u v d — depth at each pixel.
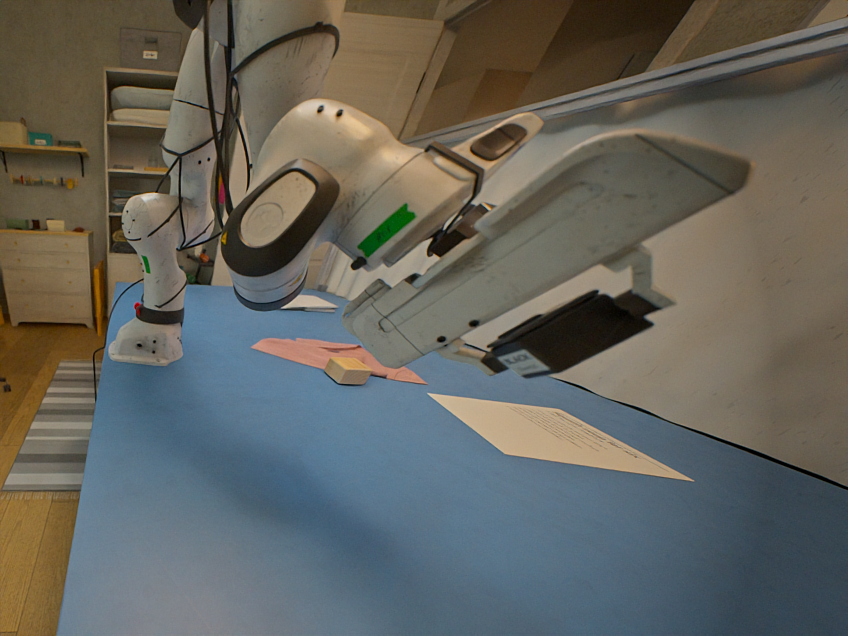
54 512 1.134
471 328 0.249
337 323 1.153
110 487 0.411
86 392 1.898
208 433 0.524
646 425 0.607
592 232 0.187
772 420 0.533
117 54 2.230
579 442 0.545
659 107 0.649
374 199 0.245
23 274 2.672
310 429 0.547
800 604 0.314
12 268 2.640
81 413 1.696
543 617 0.293
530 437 0.552
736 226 0.568
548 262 0.204
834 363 0.486
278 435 0.528
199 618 0.280
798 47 0.490
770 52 0.515
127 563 0.322
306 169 0.256
